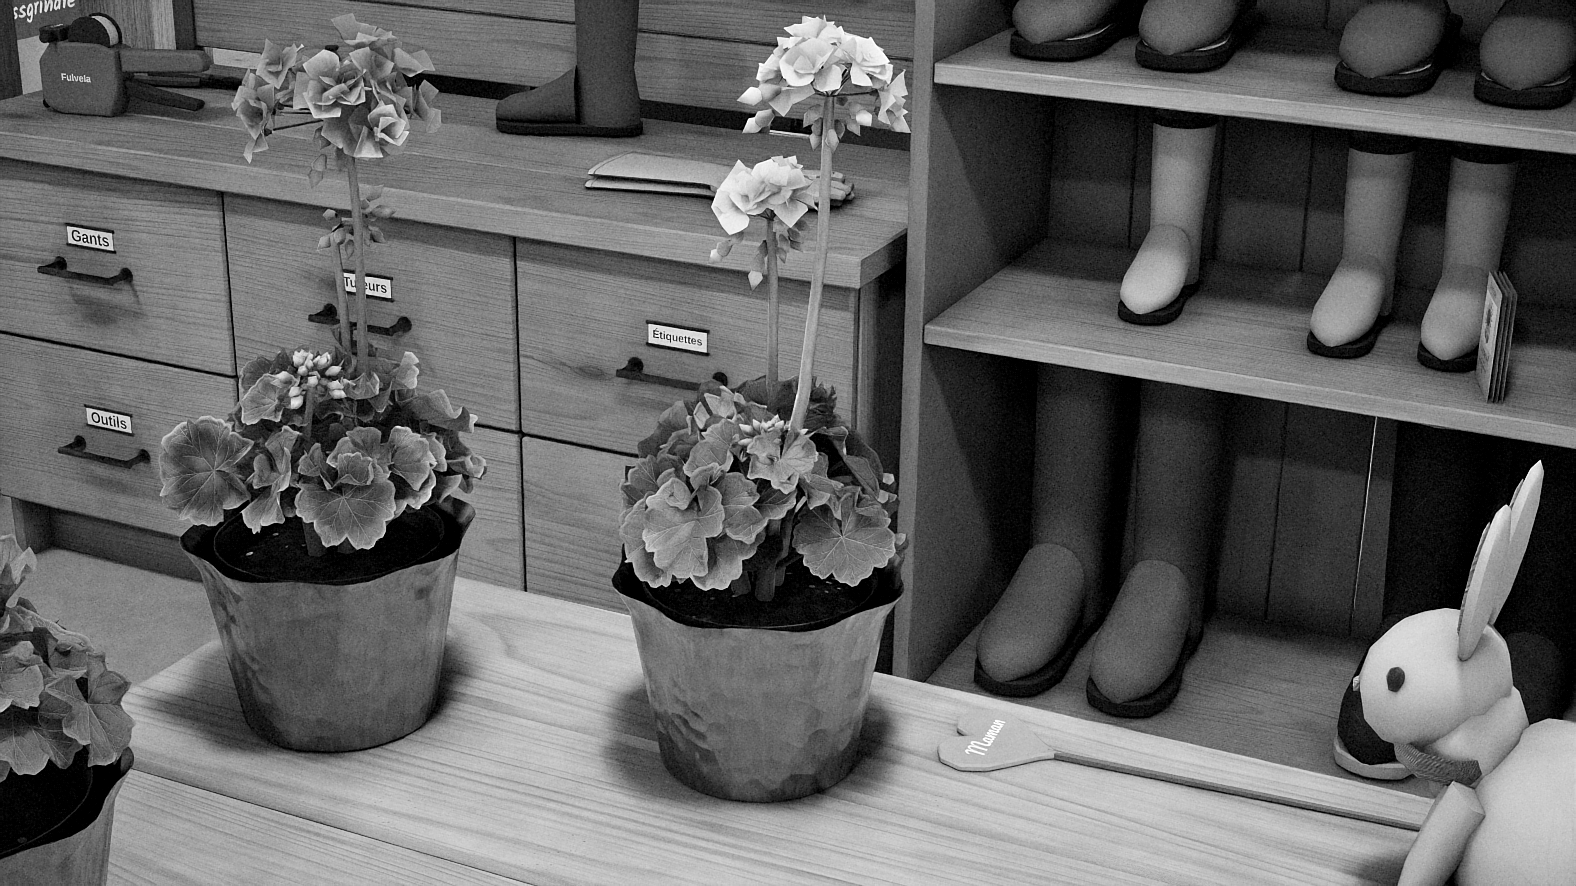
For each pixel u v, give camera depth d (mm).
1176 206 2506
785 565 1061
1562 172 2494
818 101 2865
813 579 1096
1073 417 2638
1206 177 2511
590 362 2601
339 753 1115
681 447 1034
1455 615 945
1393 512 2525
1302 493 2752
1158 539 2655
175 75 3149
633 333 2562
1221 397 2604
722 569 1014
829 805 1074
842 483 1054
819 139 993
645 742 1133
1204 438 2606
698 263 2458
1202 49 2312
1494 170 2341
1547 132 2097
